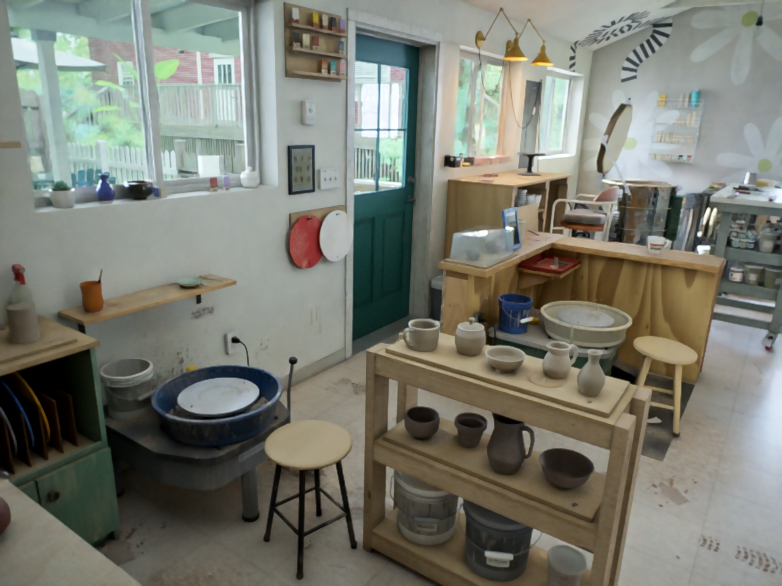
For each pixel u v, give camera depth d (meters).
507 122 5.461
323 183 3.285
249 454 2.188
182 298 2.445
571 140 6.973
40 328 1.991
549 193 5.428
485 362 1.812
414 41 3.874
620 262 3.717
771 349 4.199
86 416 2.056
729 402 3.386
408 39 3.785
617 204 5.863
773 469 2.732
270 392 2.376
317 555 2.111
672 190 5.751
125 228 2.373
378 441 1.994
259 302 3.082
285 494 2.445
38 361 1.781
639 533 2.276
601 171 6.070
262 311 3.113
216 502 2.382
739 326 4.692
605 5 5.251
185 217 2.601
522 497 1.720
